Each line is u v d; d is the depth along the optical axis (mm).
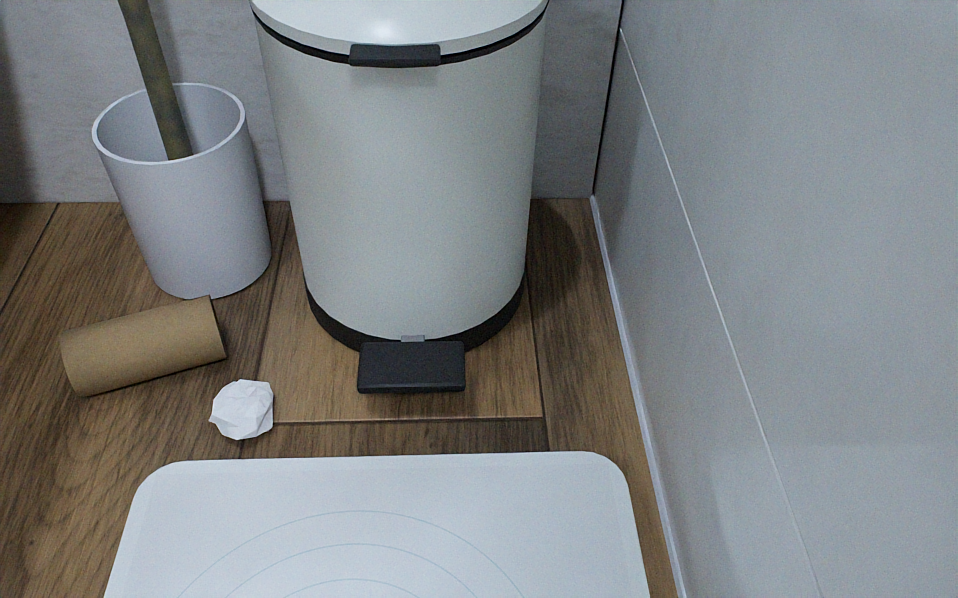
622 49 571
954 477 204
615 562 428
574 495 456
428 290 503
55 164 638
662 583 444
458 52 393
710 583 396
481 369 551
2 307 580
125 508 468
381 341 539
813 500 283
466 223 474
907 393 224
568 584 419
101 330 506
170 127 523
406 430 513
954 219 202
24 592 431
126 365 505
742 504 351
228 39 567
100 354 498
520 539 436
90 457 492
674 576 447
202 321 517
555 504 452
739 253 350
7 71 577
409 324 524
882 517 238
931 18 211
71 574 439
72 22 553
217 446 501
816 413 279
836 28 262
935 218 210
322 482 458
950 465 205
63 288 596
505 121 440
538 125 632
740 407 352
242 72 586
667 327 465
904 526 226
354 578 418
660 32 472
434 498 453
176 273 567
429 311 518
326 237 489
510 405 529
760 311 328
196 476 459
